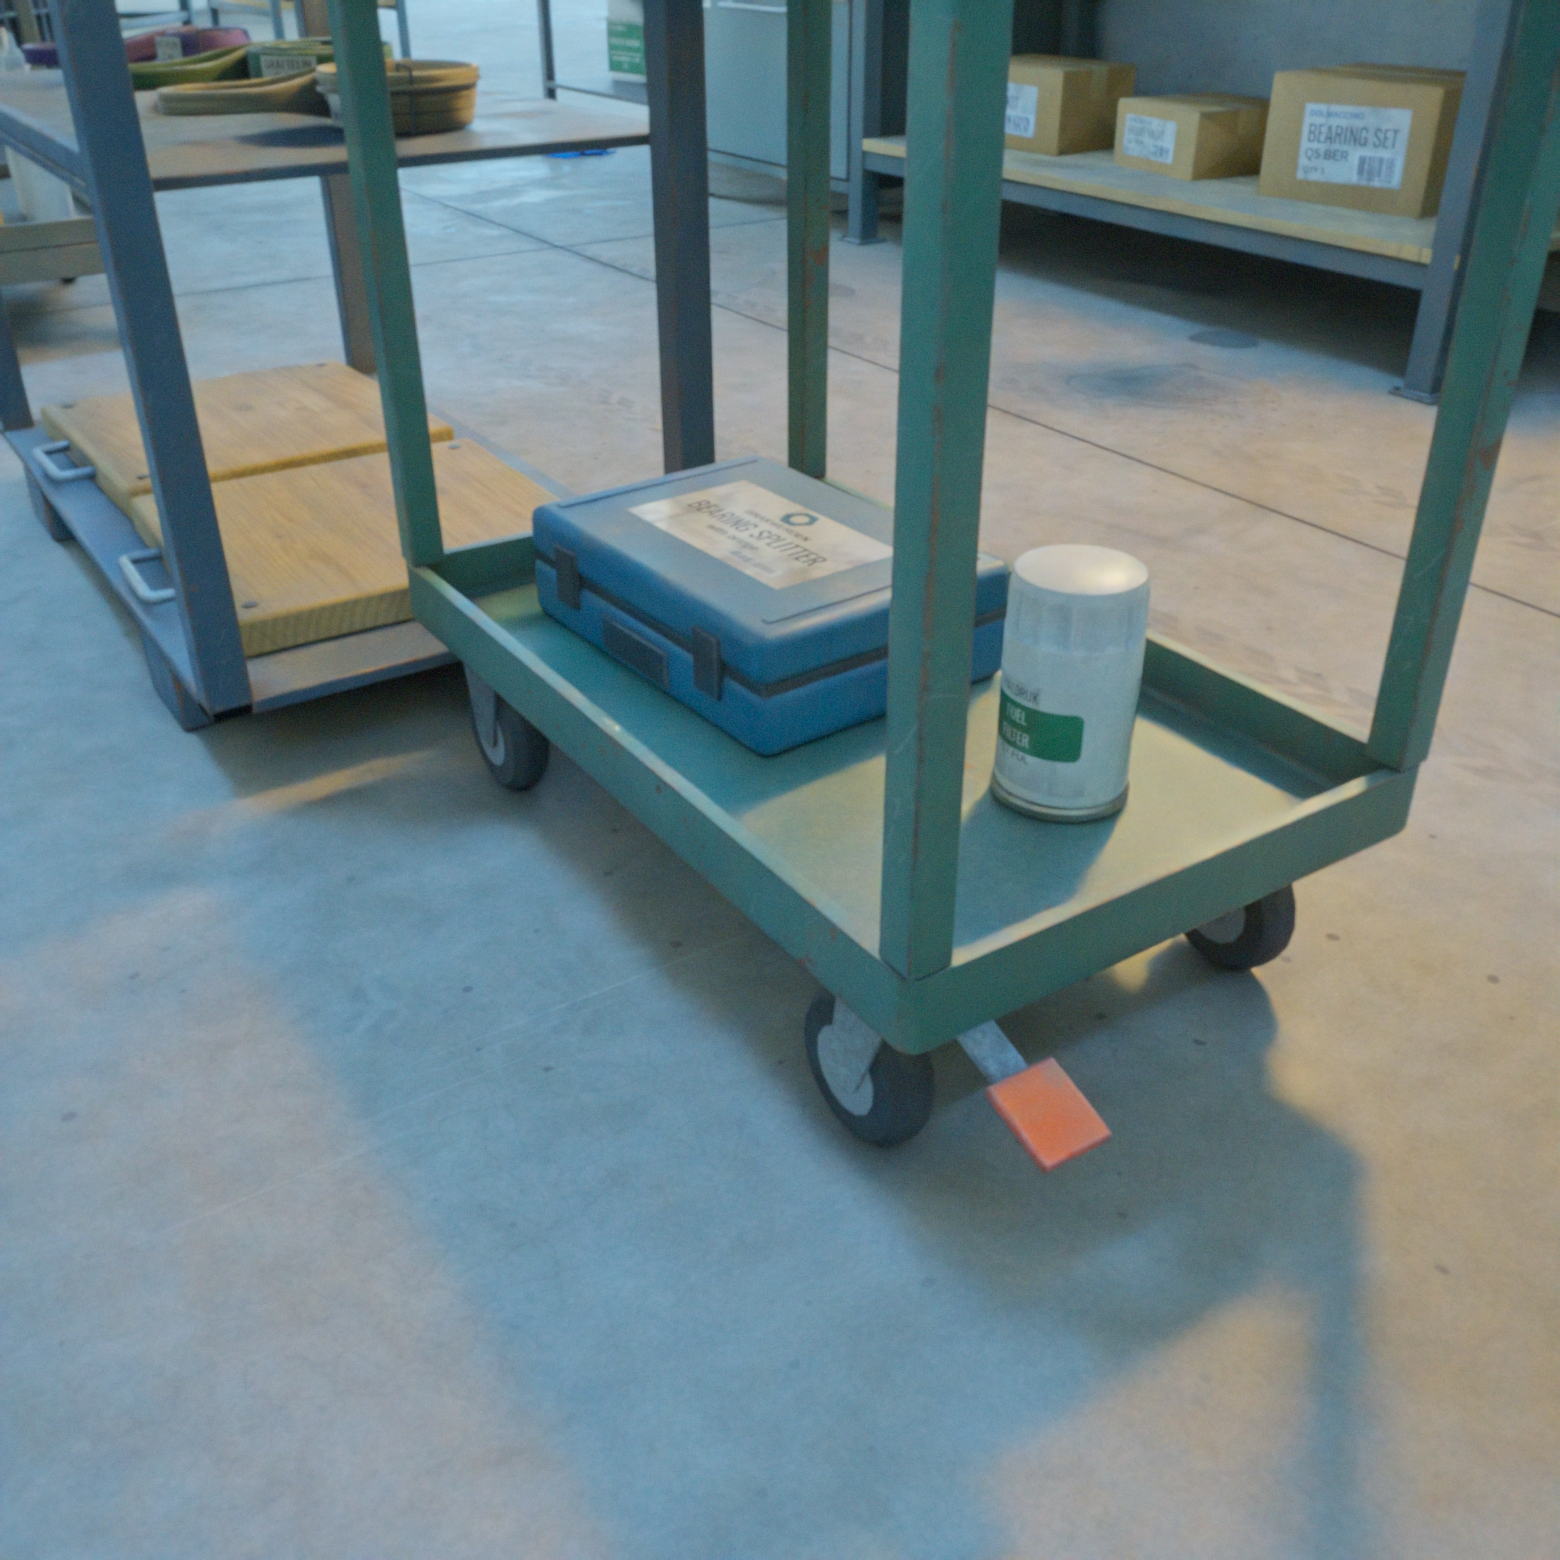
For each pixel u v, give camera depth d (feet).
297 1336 2.827
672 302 4.678
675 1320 2.855
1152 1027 3.581
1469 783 4.546
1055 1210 3.087
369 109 3.728
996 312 9.620
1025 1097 2.706
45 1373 2.760
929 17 1.948
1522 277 2.782
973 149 2.006
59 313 9.725
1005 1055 2.792
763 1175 3.175
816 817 3.411
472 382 8.311
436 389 8.198
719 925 3.942
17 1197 3.133
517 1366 2.767
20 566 6.071
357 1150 3.244
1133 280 10.383
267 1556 2.454
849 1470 2.582
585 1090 3.403
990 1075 2.758
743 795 3.496
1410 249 7.755
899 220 12.303
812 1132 3.284
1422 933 3.897
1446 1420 2.660
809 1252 2.995
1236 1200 3.108
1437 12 9.730
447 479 5.702
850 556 3.882
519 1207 3.102
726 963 3.803
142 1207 3.107
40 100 5.293
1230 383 8.218
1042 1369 2.756
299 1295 2.910
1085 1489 2.549
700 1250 3.001
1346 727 3.465
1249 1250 2.994
